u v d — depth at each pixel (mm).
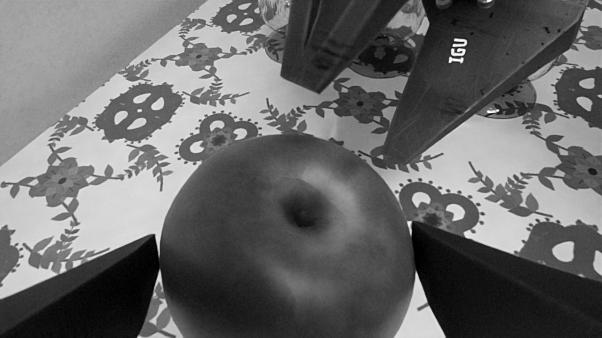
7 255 358
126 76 518
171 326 308
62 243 362
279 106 460
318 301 78
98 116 471
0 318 60
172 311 93
